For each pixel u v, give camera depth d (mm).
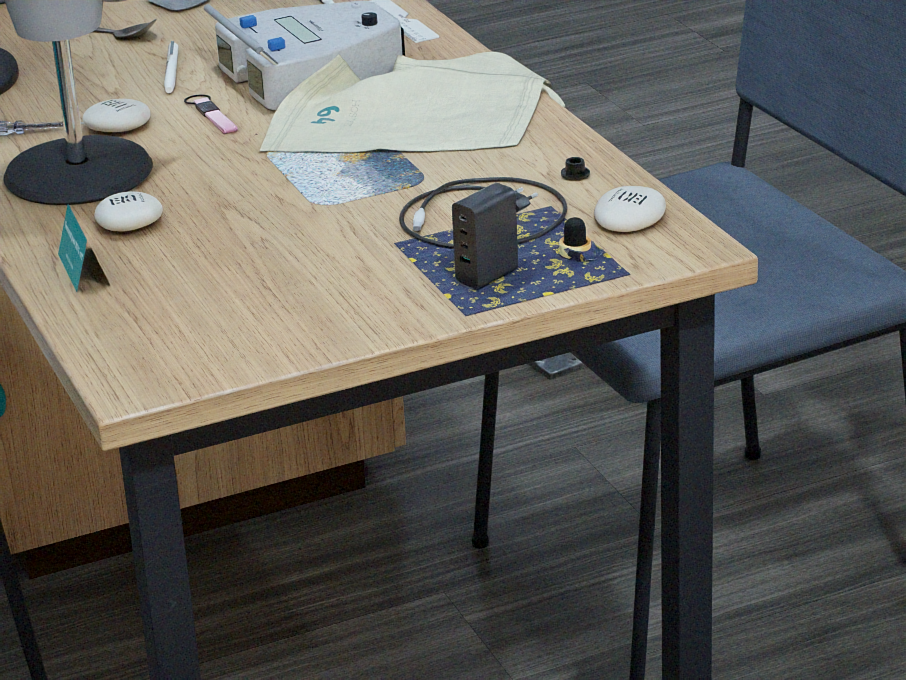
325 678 2904
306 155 2450
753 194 2978
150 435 2007
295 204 2348
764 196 2971
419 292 2166
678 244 2229
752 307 2710
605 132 4341
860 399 3442
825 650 2908
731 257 2200
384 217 2311
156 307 2164
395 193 2360
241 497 3210
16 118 2577
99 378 2050
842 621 2960
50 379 2986
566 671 2894
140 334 2119
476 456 3351
